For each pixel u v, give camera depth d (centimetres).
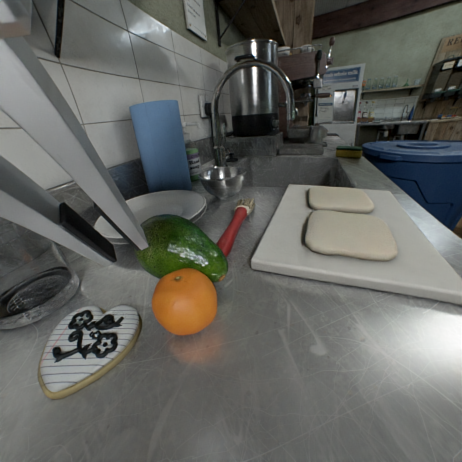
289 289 21.8
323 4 299.8
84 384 14.1
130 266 27.8
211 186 44.0
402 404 11.9
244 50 73.8
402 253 22.3
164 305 15.9
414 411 11.6
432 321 16.3
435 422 11.2
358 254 22.0
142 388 14.0
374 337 15.8
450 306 17.4
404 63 318.0
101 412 12.9
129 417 12.5
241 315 19.5
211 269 20.5
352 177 54.6
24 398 14.0
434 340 15.0
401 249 23.0
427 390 12.4
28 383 14.9
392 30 305.5
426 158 95.5
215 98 63.6
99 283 25.1
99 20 37.9
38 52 29.9
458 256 23.1
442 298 17.6
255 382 14.0
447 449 10.3
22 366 16.1
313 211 32.1
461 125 289.6
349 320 17.5
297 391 13.1
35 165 30.9
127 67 45.1
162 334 18.2
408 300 18.4
